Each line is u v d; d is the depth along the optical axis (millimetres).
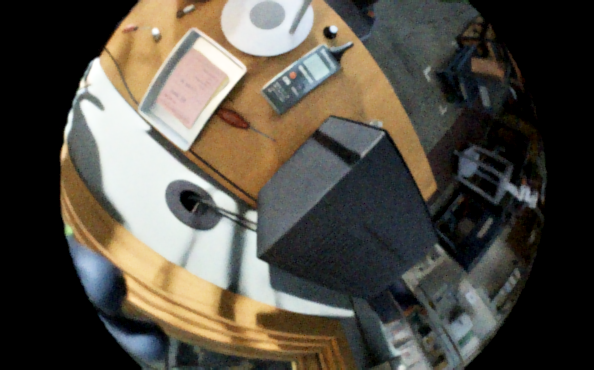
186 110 305
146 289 116
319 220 232
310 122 386
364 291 360
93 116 141
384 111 408
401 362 220
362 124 248
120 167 178
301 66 303
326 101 372
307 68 307
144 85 257
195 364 691
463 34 955
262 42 278
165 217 210
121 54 187
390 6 915
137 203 178
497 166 1613
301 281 363
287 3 245
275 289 285
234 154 380
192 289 157
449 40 1090
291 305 279
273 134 380
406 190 246
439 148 1638
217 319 155
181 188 276
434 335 1394
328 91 363
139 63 227
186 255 199
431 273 1676
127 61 208
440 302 1679
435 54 1161
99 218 101
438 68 1232
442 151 1667
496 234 1306
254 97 338
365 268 311
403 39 1074
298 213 230
